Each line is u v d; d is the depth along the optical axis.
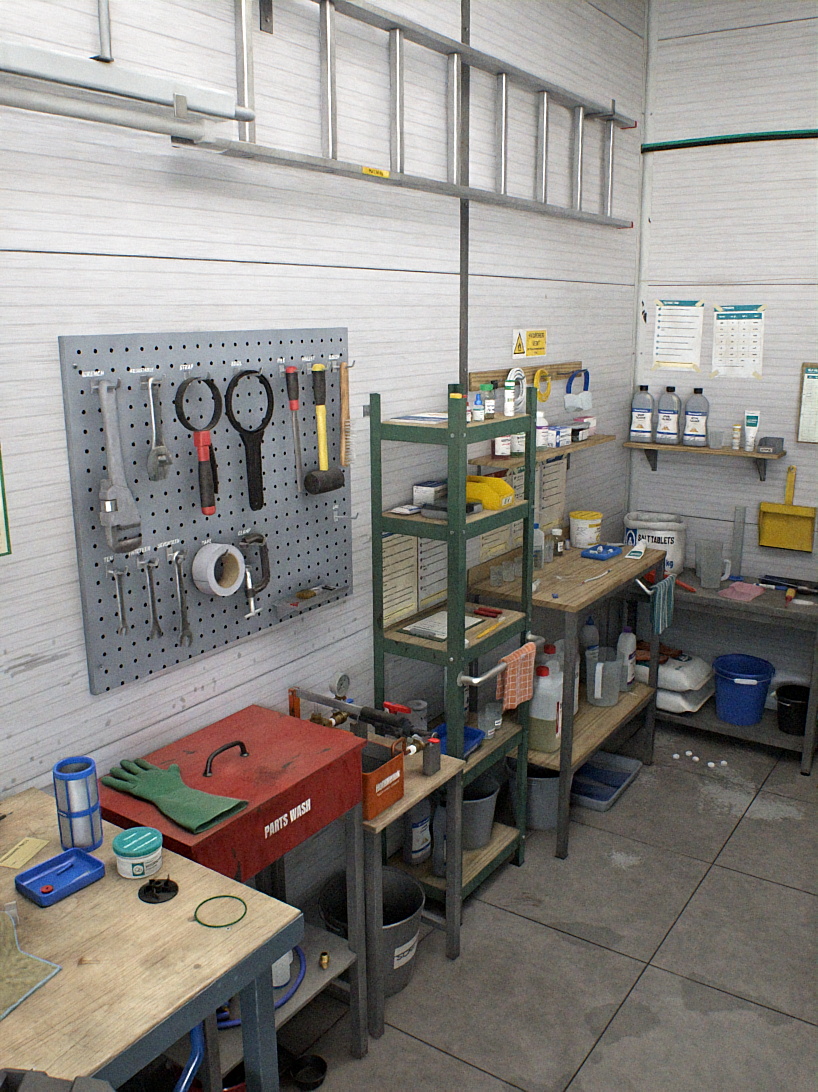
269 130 2.123
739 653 4.148
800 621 3.592
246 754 2.027
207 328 2.050
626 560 3.470
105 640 1.904
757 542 4.006
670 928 2.784
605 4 3.469
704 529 4.127
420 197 2.646
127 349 1.855
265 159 2.035
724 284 3.874
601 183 3.632
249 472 2.127
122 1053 1.156
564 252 3.441
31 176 1.651
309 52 2.195
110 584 1.896
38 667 1.801
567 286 3.497
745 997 2.485
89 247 1.772
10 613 1.735
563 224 3.406
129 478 1.902
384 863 2.895
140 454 1.917
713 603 3.754
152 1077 2.197
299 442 2.256
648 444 4.038
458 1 2.673
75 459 1.788
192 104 1.390
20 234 1.649
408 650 2.675
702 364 3.987
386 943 2.433
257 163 2.106
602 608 4.060
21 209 1.644
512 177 3.058
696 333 3.973
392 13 2.279
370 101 2.406
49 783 1.855
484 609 2.937
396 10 2.444
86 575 1.844
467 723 3.037
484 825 2.984
